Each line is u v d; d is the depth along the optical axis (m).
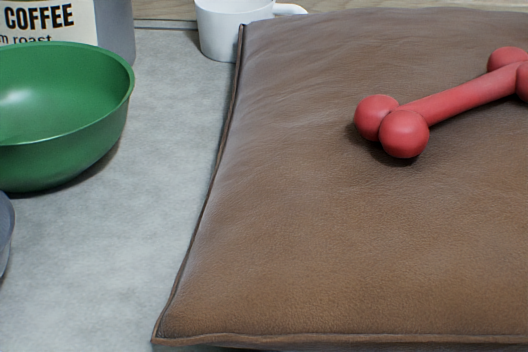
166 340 0.660
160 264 0.805
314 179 0.723
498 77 0.754
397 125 0.702
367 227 0.685
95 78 0.965
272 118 0.803
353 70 0.840
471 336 0.654
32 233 0.842
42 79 0.981
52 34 0.998
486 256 0.663
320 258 0.672
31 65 0.976
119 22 1.038
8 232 0.748
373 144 0.744
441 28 0.898
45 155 0.836
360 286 0.659
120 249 0.822
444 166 0.719
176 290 0.696
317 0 1.136
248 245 0.684
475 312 0.653
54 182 0.876
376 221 0.687
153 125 0.982
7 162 0.833
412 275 0.658
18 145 0.822
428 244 0.671
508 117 0.755
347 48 0.872
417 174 0.716
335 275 0.664
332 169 0.730
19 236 0.839
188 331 0.663
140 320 0.751
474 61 0.840
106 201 0.878
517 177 0.704
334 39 0.894
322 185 0.717
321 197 0.707
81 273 0.798
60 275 0.796
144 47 1.121
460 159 0.723
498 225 0.676
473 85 0.747
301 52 0.888
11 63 0.971
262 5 1.116
